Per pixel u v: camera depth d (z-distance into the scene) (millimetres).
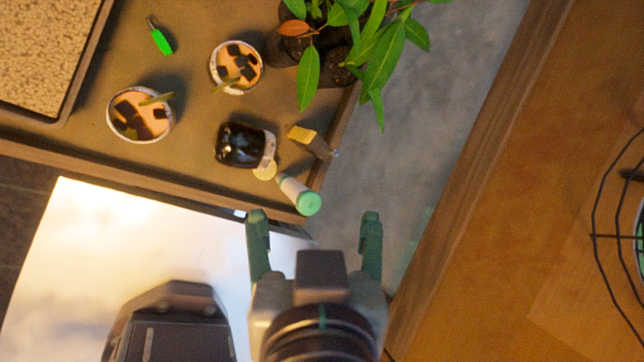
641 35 360
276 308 156
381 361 516
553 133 411
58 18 358
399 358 493
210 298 572
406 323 502
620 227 325
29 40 351
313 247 717
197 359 463
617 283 313
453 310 452
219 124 530
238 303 658
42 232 449
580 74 406
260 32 517
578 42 421
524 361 359
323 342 131
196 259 581
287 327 140
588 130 378
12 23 339
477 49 1899
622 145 345
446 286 474
